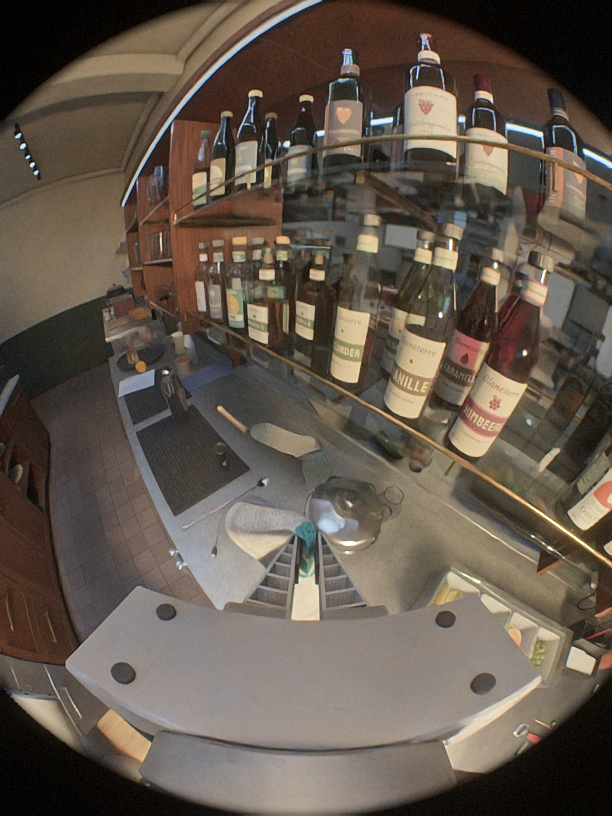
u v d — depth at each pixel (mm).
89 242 2020
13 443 907
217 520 572
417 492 617
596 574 173
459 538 525
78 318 2465
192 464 712
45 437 1519
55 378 2496
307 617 153
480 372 240
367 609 63
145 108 613
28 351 1949
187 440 794
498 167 141
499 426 239
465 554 482
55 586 632
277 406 982
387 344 434
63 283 2018
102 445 1791
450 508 543
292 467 738
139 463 689
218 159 362
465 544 506
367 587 445
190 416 890
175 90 450
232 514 140
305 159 341
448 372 362
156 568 1071
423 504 615
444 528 557
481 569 435
